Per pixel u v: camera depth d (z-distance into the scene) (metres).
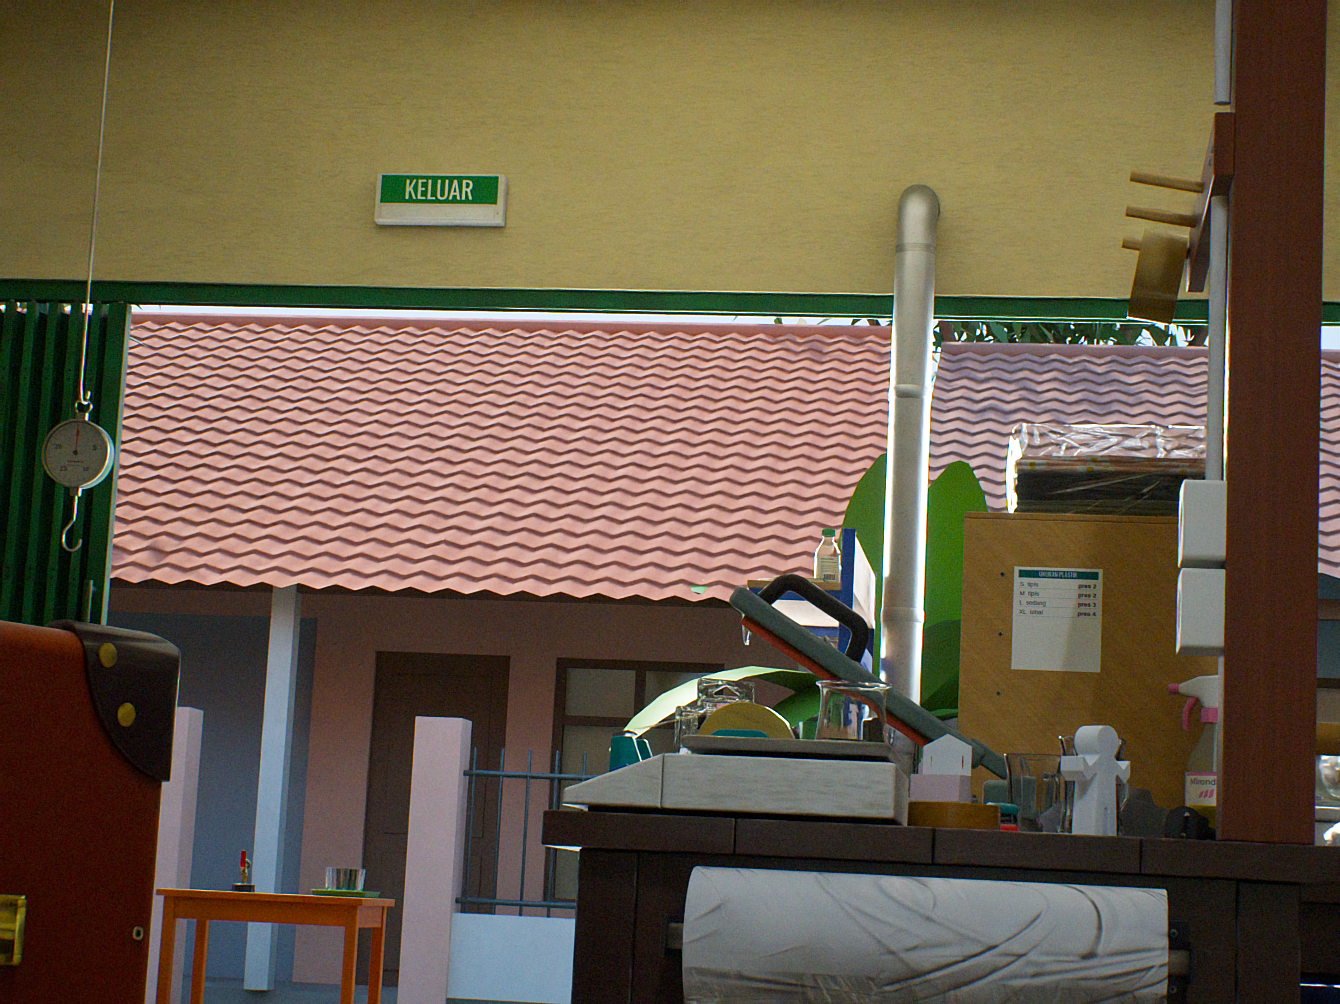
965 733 3.351
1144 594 3.348
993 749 3.343
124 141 7.121
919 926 2.221
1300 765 2.341
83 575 7.019
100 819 1.111
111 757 1.117
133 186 7.098
